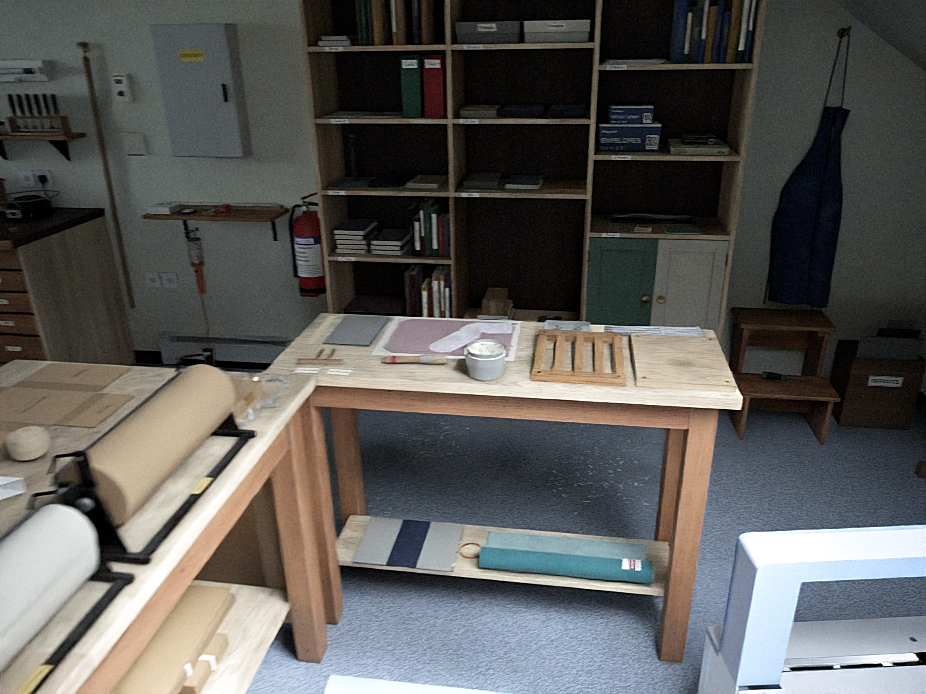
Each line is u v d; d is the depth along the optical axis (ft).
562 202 10.863
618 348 6.197
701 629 7.093
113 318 12.524
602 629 7.112
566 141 10.502
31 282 10.600
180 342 12.711
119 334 12.711
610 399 5.600
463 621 7.236
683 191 10.526
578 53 10.009
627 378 5.783
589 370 5.933
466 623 7.211
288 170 11.372
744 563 5.003
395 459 10.055
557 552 7.197
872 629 5.703
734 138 9.633
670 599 6.437
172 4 10.637
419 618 7.283
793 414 11.081
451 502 9.101
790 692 5.168
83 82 11.321
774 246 10.480
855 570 4.840
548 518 8.769
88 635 3.346
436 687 6.150
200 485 4.399
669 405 5.543
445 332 6.736
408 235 10.989
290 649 6.935
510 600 7.498
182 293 12.556
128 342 12.979
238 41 10.701
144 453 3.901
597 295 10.206
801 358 11.290
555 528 8.588
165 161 11.633
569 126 10.413
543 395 5.677
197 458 4.762
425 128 10.743
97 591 3.615
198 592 6.336
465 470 9.773
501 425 10.897
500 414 5.970
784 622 4.997
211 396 4.569
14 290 10.734
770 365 11.415
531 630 7.113
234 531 6.943
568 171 10.668
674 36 9.002
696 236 9.677
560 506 8.990
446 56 9.250
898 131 9.811
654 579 6.820
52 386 5.779
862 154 9.994
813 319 10.484
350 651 6.902
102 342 12.263
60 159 11.906
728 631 5.330
